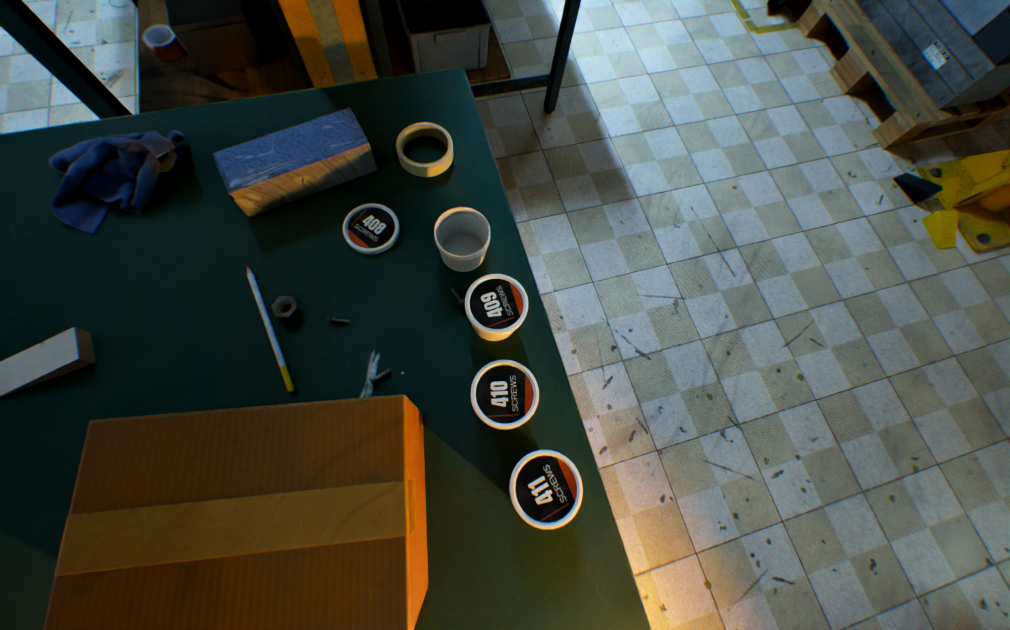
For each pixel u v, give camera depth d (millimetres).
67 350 521
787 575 1243
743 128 1823
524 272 627
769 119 1852
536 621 480
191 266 593
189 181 638
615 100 1824
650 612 1185
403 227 638
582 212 1618
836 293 1579
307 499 362
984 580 1277
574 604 488
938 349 1531
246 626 329
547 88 1680
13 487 487
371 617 337
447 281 613
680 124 1805
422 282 610
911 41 1775
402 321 588
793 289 1571
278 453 372
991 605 1255
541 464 478
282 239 617
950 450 1406
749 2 2110
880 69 1801
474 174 680
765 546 1265
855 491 1339
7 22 851
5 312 553
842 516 1310
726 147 1780
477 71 1572
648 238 1600
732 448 1356
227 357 554
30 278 571
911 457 1389
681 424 1371
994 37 1542
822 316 1542
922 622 1227
